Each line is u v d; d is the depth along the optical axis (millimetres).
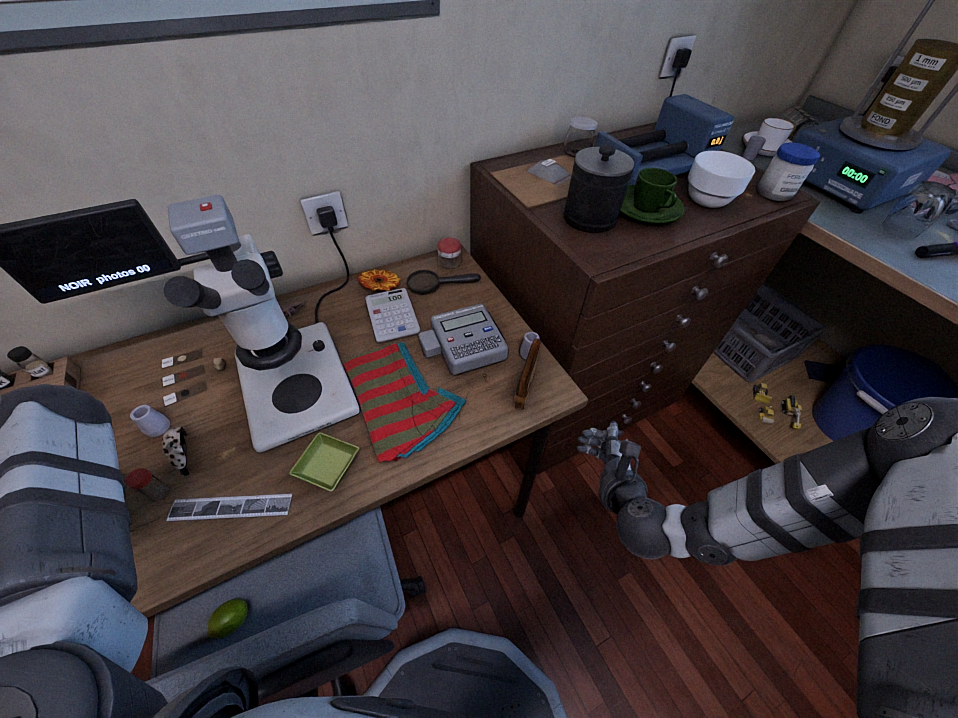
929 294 842
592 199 770
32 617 216
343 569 868
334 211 895
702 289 917
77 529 278
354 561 881
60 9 547
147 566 617
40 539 255
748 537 416
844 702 1118
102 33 579
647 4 938
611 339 916
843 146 991
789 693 1126
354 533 920
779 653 1183
